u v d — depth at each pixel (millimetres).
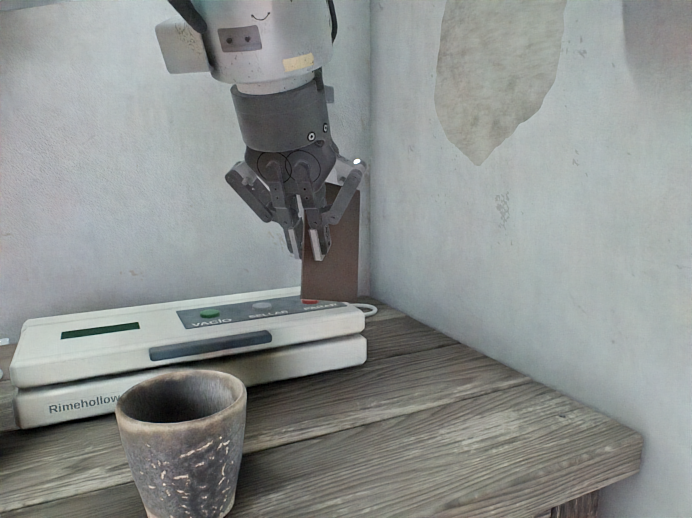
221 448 341
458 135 685
